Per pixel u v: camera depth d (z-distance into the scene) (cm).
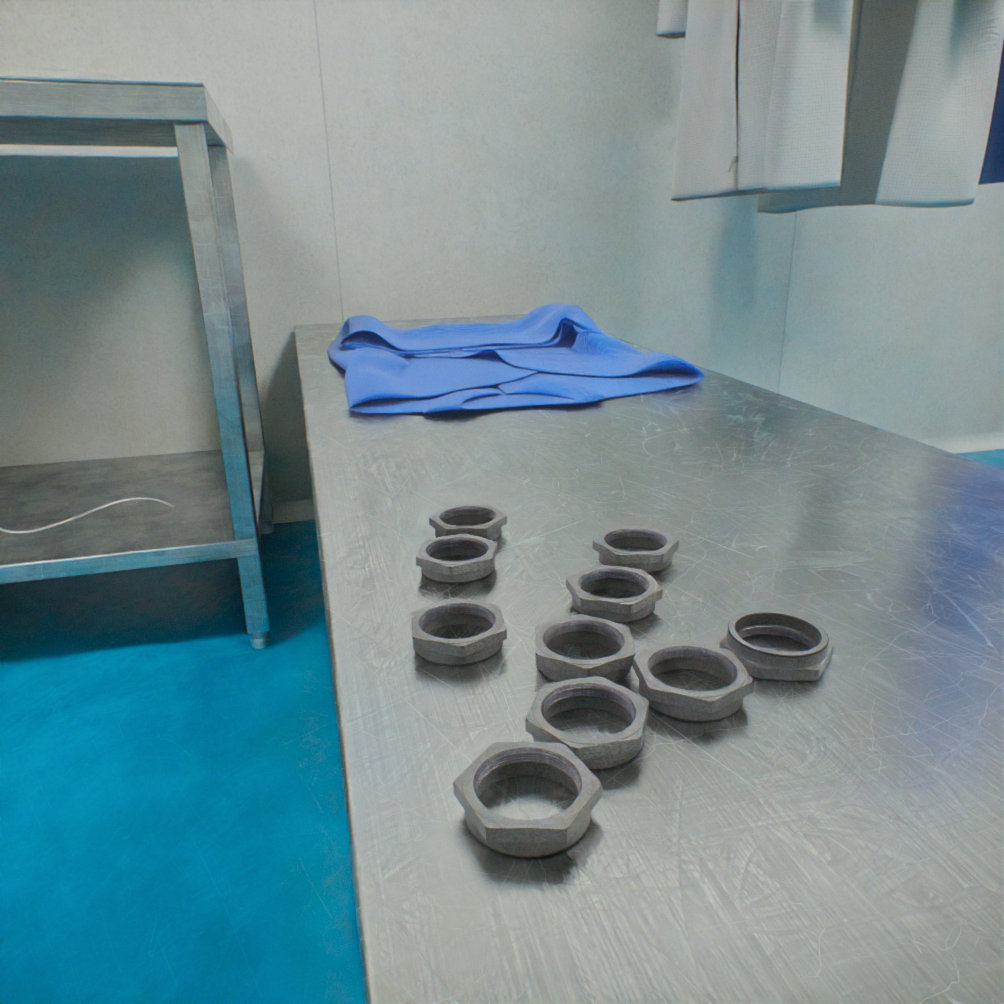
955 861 29.6
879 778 33.8
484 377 114.5
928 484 69.2
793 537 58.7
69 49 158.3
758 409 96.6
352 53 170.0
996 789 33.2
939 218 216.2
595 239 195.1
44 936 83.5
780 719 37.8
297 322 184.3
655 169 193.3
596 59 182.2
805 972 25.4
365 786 33.9
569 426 90.7
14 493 155.2
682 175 170.9
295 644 138.5
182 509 144.8
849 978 25.2
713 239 202.5
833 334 219.5
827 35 129.5
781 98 130.6
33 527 137.7
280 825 97.4
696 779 33.9
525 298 195.5
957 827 31.2
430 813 32.3
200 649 137.6
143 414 182.6
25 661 135.3
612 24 180.8
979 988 24.9
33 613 151.8
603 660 40.3
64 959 80.9
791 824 31.4
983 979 25.2
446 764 35.1
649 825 31.4
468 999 24.7
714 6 157.2
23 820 99.6
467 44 174.8
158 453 186.1
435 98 176.6
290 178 174.6
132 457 177.5
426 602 49.9
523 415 96.2
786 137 132.2
